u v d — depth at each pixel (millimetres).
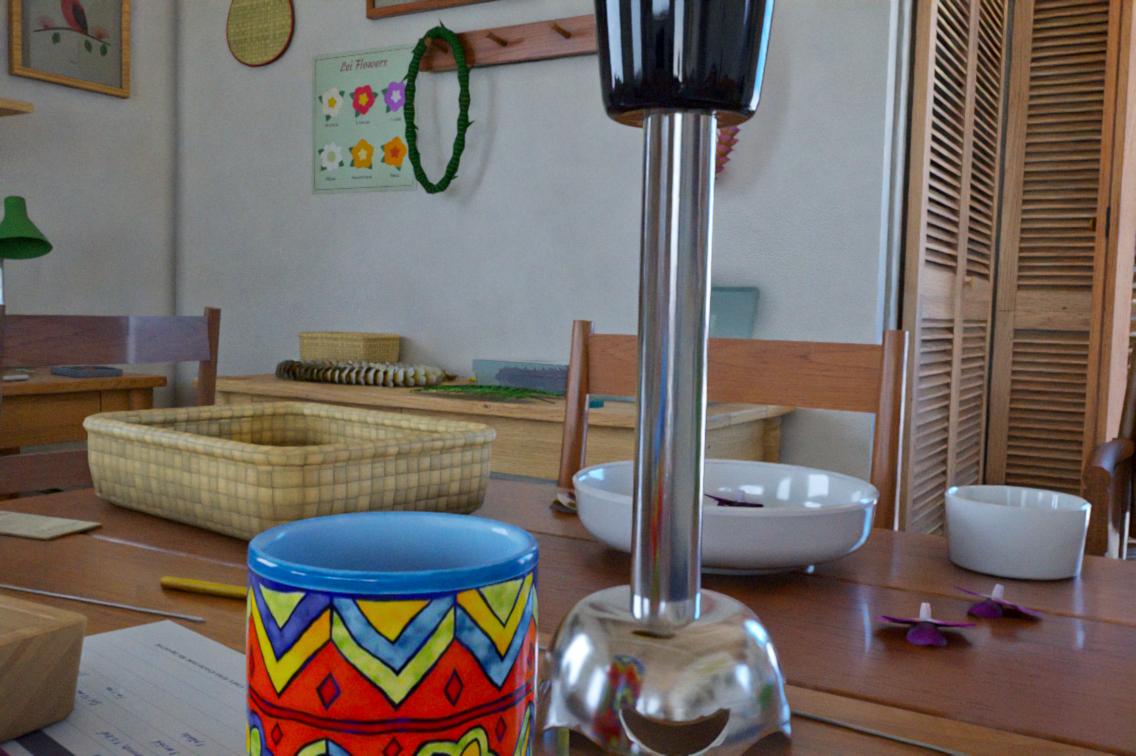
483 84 2519
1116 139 2362
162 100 3038
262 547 294
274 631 273
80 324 1527
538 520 821
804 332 2142
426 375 2243
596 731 377
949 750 401
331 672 266
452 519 339
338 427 958
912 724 430
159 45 3019
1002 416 2949
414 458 759
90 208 2862
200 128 3032
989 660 513
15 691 385
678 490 399
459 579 269
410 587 264
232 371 3009
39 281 2749
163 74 3036
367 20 2695
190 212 3069
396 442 742
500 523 329
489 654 277
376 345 2495
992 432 2963
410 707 266
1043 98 2900
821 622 569
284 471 683
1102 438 2396
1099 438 2404
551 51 2374
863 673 490
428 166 2615
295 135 2841
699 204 393
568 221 2415
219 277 3019
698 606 409
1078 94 2861
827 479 774
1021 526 667
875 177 2055
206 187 3030
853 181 2077
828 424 2125
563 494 892
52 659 397
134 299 2997
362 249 2738
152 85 3007
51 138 2755
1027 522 665
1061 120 2869
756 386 1176
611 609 403
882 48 2037
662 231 394
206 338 1727
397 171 2664
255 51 2888
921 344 2249
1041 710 449
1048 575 670
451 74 2566
